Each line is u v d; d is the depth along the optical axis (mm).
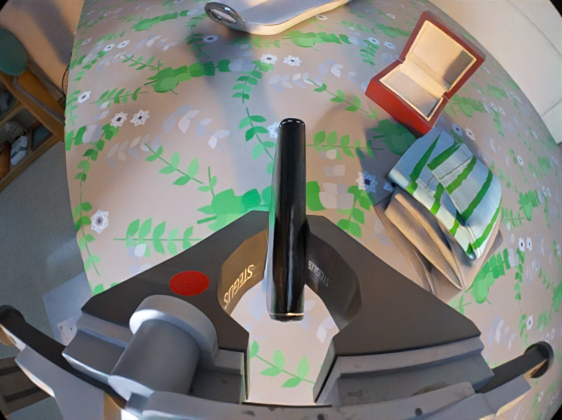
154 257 150
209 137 182
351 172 184
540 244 188
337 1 242
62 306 359
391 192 181
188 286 56
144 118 184
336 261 81
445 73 188
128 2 267
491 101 260
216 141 182
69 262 803
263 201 170
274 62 218
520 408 116
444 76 191
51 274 769
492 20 320
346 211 173
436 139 192
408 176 169
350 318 64
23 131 848
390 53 250
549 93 283
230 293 78
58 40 666
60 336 336
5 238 763
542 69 269
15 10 327
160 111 187
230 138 183
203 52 217
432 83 196
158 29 231
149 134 179
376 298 57
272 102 199
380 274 68
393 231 166
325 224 103
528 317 156
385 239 169
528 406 115
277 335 142
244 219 101
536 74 294
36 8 418
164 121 184
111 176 165
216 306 51
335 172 182
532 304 161
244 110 193
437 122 217
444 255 150
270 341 141
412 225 158
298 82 210
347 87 215
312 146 188
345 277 74
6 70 411
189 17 243
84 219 151
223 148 180
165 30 231
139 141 176
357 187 180
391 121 207
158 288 54
